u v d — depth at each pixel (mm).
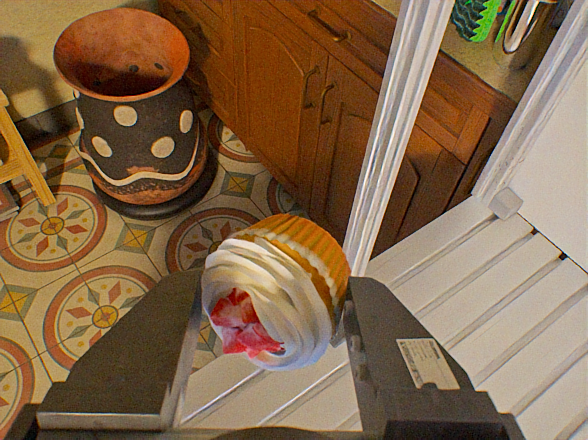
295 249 207
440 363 176
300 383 545
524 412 538
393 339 186
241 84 1538
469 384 168
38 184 1636
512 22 742
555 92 530
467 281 640
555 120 578
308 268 205
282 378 547
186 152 1558
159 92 1304
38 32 1632
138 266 1603
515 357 573
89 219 1697
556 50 507
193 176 1637
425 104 951
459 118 898
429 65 297
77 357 1427
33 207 1715
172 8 1718
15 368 1403
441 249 656
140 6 1787
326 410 530
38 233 1657
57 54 1323
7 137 1453
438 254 662
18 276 1564
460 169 942
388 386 156
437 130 942
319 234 224
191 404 527
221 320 218
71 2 1631
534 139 604
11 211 1674
